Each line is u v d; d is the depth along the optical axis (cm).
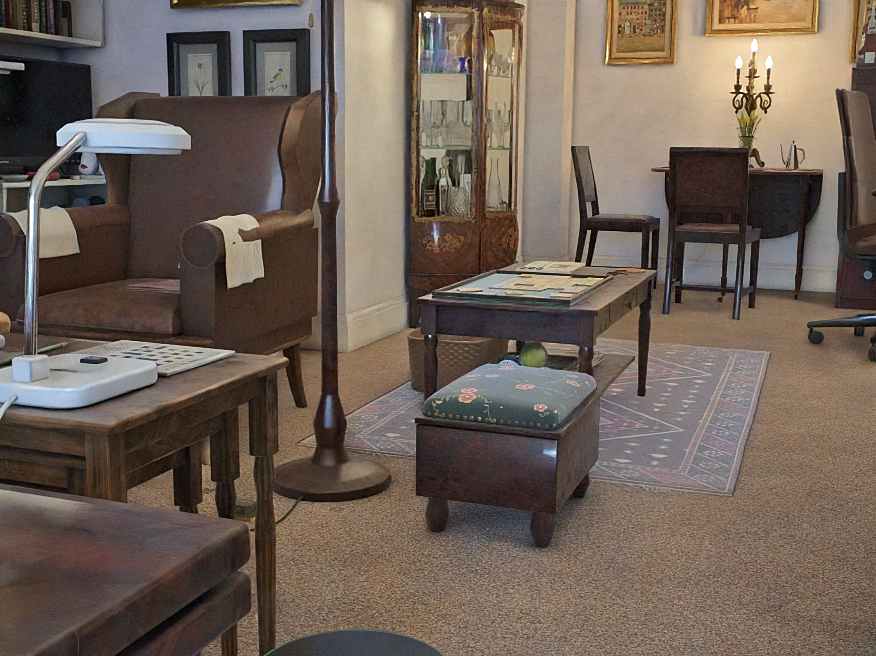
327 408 272.6
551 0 669.3
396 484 277.8
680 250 600.3
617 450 309.1
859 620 200.7
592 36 688.8
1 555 37.3
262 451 140.8
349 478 269.0
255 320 310.0
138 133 121.3
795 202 655.4
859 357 453.8
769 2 646.4
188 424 123.6
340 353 450.2
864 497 271.5
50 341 151.0
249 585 41.2
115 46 473.0
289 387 386.6
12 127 431.9
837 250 655.6
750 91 641.6
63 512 41.7
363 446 310.4
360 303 466.0
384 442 314.7
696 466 294.2
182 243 286.3
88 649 32.2
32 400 113.0
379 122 471.9
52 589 34.5
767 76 634.1
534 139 686.6
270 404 140.2
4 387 114.1
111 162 349.9
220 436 143.0
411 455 301.9
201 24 456.0
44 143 449.9
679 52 671.1
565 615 201.4
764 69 654.8
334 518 252.1
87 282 335.6
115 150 121.8
